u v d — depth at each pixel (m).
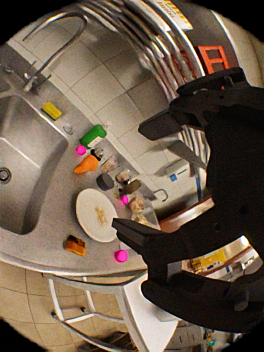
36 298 0.254
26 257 0.105
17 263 0.079
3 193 0.227
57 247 0.181
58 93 0.332
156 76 0.347
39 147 0.393
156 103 0.500
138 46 0.216
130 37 0.172
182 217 1.243
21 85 0.178
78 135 0.514
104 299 0.732
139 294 0.246
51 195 0.241
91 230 0.289
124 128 0.586
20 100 0.200
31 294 0.249
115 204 0.513
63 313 0.305
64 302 0.414
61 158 0.338
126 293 0.216
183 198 1.364
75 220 0.273
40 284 0.388
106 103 0.458
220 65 0.185
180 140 0.692
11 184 0.277
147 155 0.760
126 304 0.191
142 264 0.408
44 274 0.440
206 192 1.422
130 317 0.157
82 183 0.383
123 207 0.566
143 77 0.381
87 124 0.503
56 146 0.423
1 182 0.228
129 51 0.258
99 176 0.472
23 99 0.206
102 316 0.370
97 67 0.302
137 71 0.352
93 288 0.264
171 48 0.128
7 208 0.226
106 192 0.499
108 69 0.323
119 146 0.667
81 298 0.569
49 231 0.186
